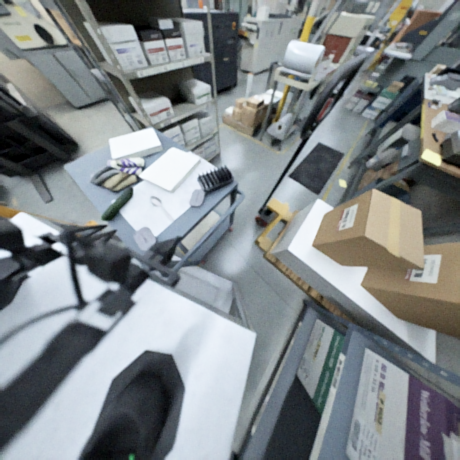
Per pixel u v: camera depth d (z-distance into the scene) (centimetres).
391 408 42.5
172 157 59.9
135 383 24.1
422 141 77.1
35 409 9.5
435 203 108.7
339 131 243.2
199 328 31.0
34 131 138.0
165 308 32.7
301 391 74.4
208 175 50.9
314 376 68.8
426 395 38.7
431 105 105.9
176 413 24.0
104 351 28.3
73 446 22.1
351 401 50.3
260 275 113.7
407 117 131.4
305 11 549.2
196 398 25.6
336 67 159.5
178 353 28.7
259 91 324.9
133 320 31.2
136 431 18.7
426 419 36.4
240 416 74.8
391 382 46.0
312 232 86.0
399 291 54.3
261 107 191.8
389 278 61.6
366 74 455.2
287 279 112.9
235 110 205.9
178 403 24.6
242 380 27.1
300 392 74.2
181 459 22.0
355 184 147.3
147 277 21.1
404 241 48.0
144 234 43.2
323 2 609.8
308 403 72.2
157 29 72.2
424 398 38.7
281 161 191.3
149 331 30.3
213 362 28.2
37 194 145.5
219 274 112.7
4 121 126.7
